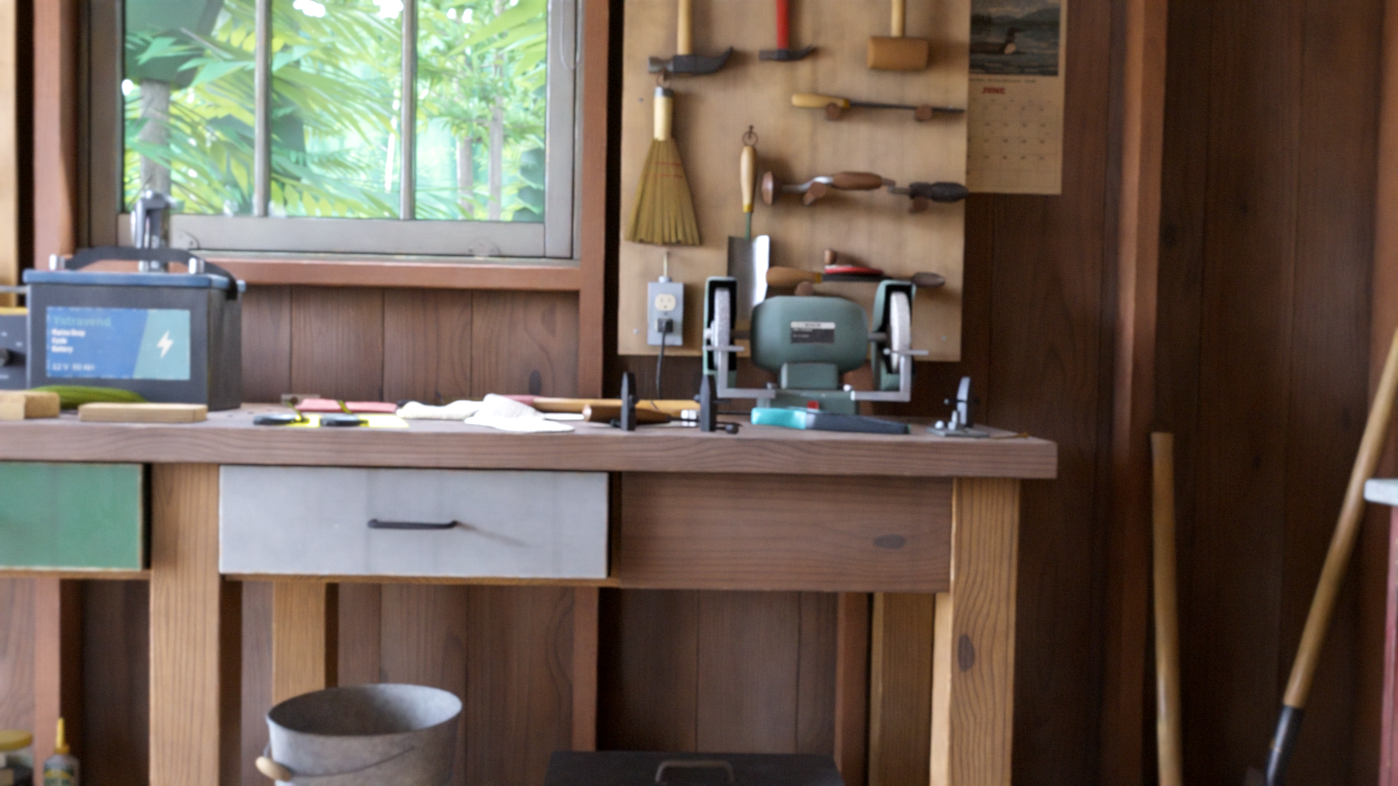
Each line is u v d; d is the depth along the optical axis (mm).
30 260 2270
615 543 1628
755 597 2332
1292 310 2338
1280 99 2322
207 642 1605
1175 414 2340
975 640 1632
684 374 2312
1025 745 2358
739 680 2338
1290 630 2363
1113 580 2313
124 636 2303
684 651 2333
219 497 1598
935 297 2215
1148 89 2224
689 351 2207
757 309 1991
